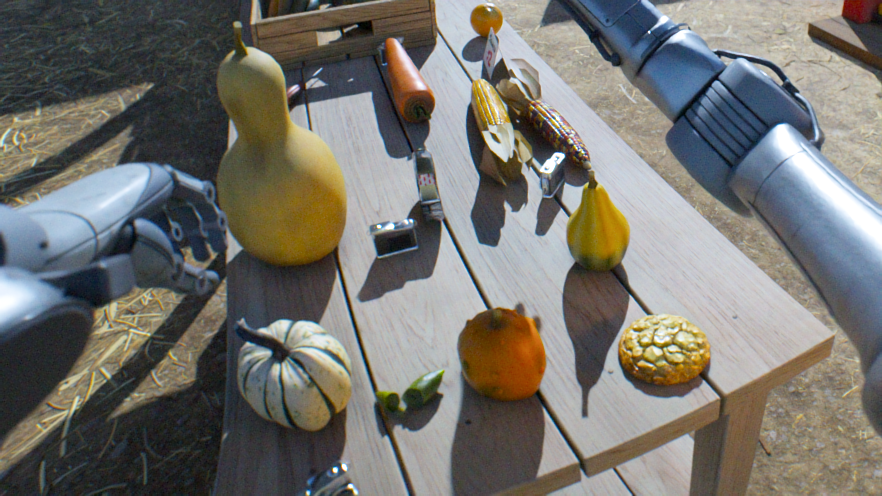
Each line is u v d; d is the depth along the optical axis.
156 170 0.322
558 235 0.739
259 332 0.420
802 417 1.216
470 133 0.929
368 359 0.518
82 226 0.255
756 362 0.579
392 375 0.506
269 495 0.373
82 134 1.779
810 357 0.601
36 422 0.970
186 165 1.731
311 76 1.007
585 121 0.991
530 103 0.957
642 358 0.560
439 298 0.615
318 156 0.622
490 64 1.107
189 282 0.334
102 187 0.283
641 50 0.575
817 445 1.144
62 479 0.895
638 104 2.487
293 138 0.605
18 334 0.164
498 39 1.251
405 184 0.793
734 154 0.493
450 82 1.070
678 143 0.511
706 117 0.511
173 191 0.339
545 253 0.706
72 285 0.194
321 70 1.038
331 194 0.618
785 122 0.487
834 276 0.337
